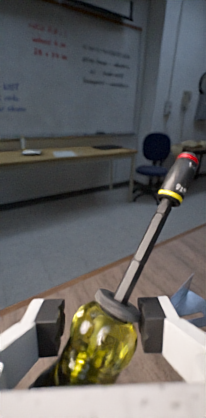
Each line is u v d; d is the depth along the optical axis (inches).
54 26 74.57
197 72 107.83
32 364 2.98
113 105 100.89
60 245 70.20
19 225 81.90
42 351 3.09
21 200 96.04
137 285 19.19
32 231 78.01
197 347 2.59
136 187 128.64
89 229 80.41
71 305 17.01
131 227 82.67
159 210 3.71
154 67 96.16
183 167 3.74
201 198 114.05
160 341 3.17
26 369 2.88
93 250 68.09
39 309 3.27
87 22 79.76
